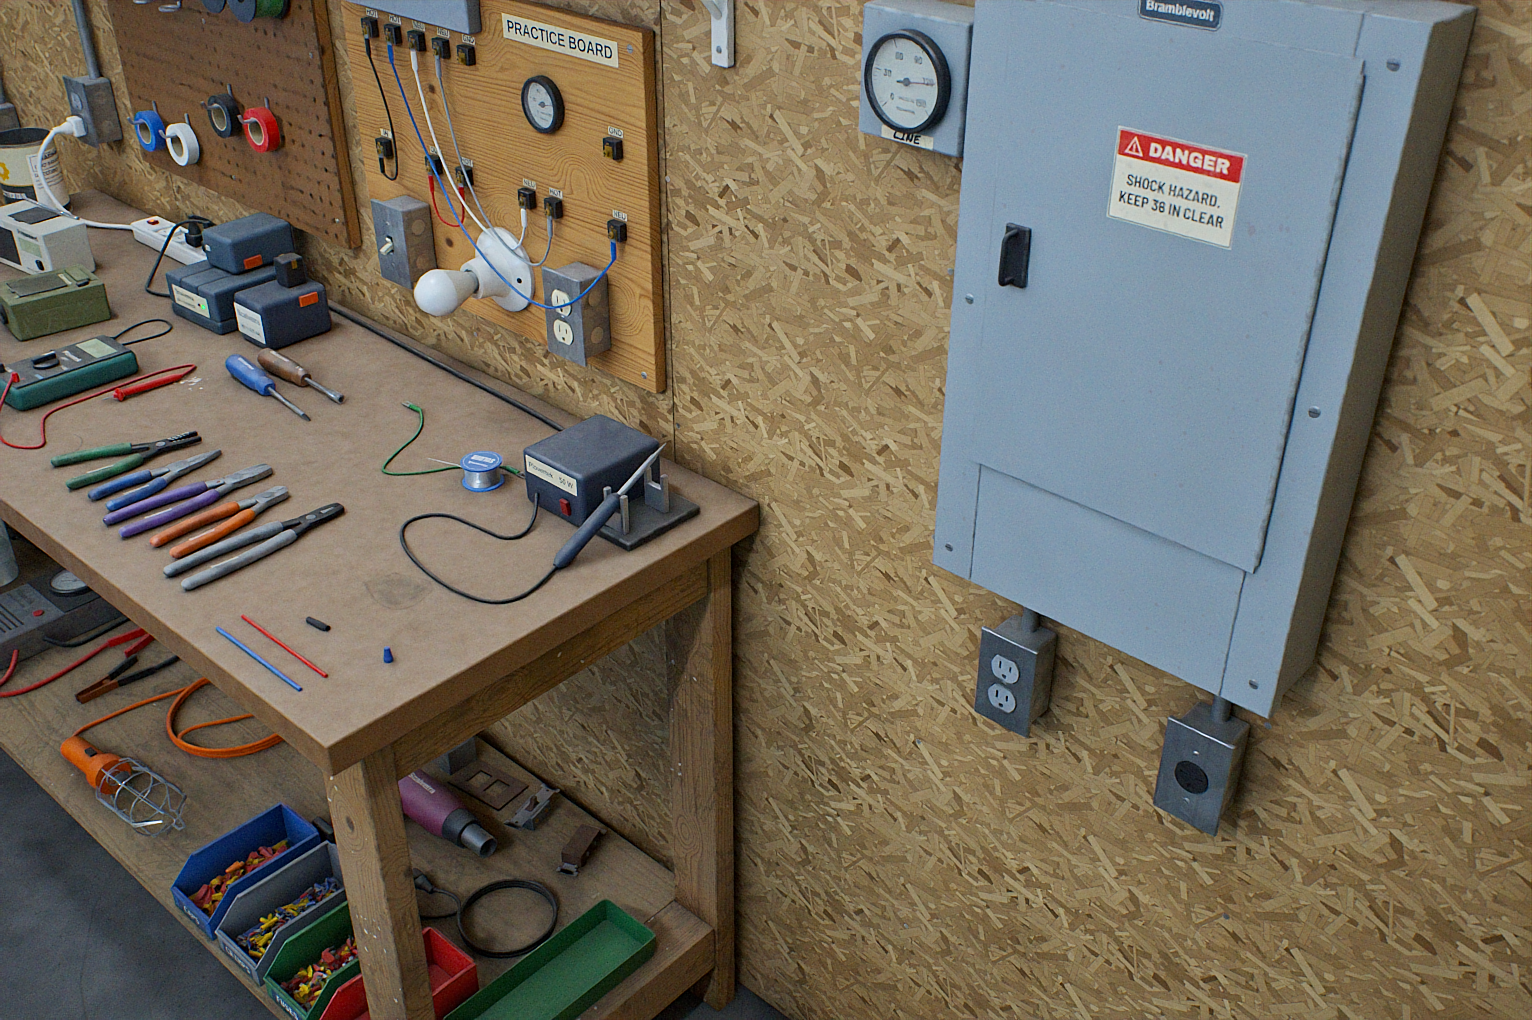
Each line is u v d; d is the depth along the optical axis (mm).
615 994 2076
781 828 2069
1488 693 1268
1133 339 1248
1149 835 1599
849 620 1797
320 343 2204
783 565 1841
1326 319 1131
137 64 2422
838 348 1630
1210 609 1309
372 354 2173
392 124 1989
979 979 1898
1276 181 1111
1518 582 1212
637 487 1800
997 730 1695
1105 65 1168
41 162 2557
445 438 1956
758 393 1748
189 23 2258
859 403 1641
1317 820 1440
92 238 2558
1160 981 1675
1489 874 1336
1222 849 1537
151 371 2120
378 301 2251
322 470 1882
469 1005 2021
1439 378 1190
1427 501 1237
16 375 2001
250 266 2247
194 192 2518
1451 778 1324
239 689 1525
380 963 1702
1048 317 1299
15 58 2791
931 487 1616
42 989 2308
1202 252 1174
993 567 1466
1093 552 1373
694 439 1863
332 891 2212
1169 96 1142
